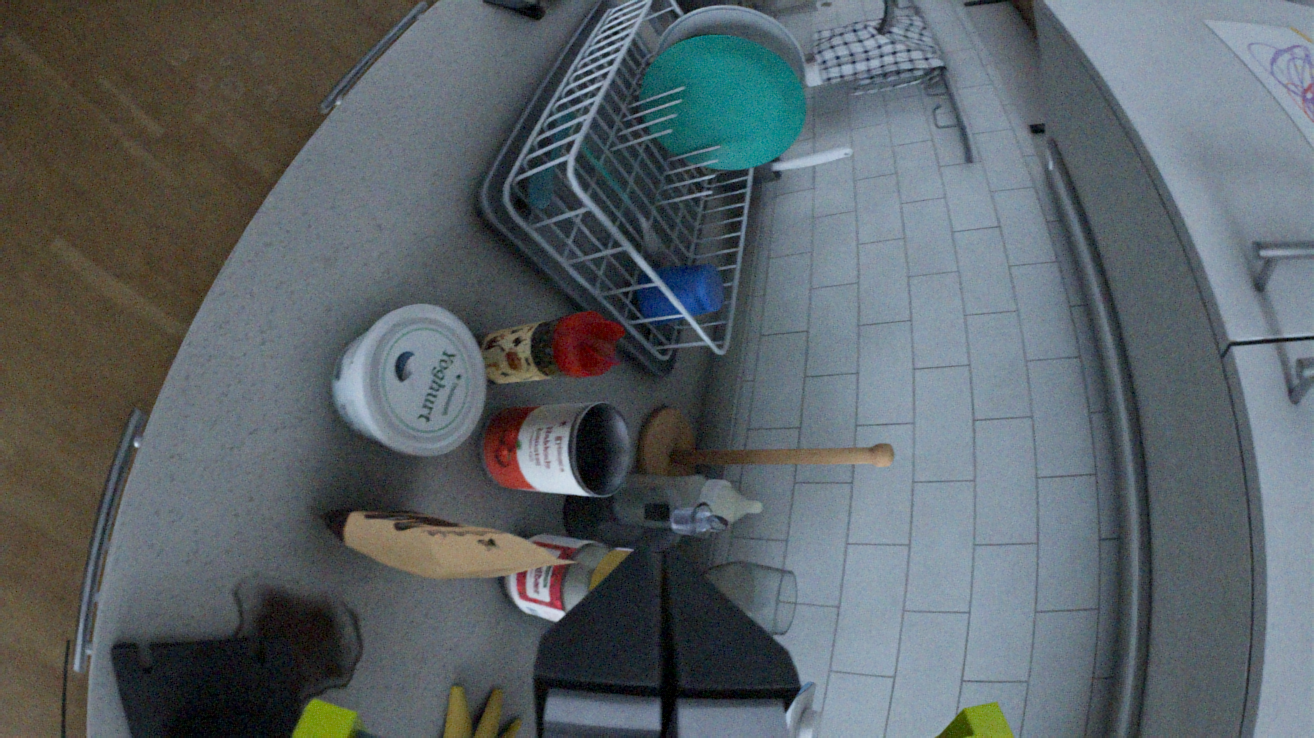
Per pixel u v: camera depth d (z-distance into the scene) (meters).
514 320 0.472
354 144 0.331
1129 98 0.277
